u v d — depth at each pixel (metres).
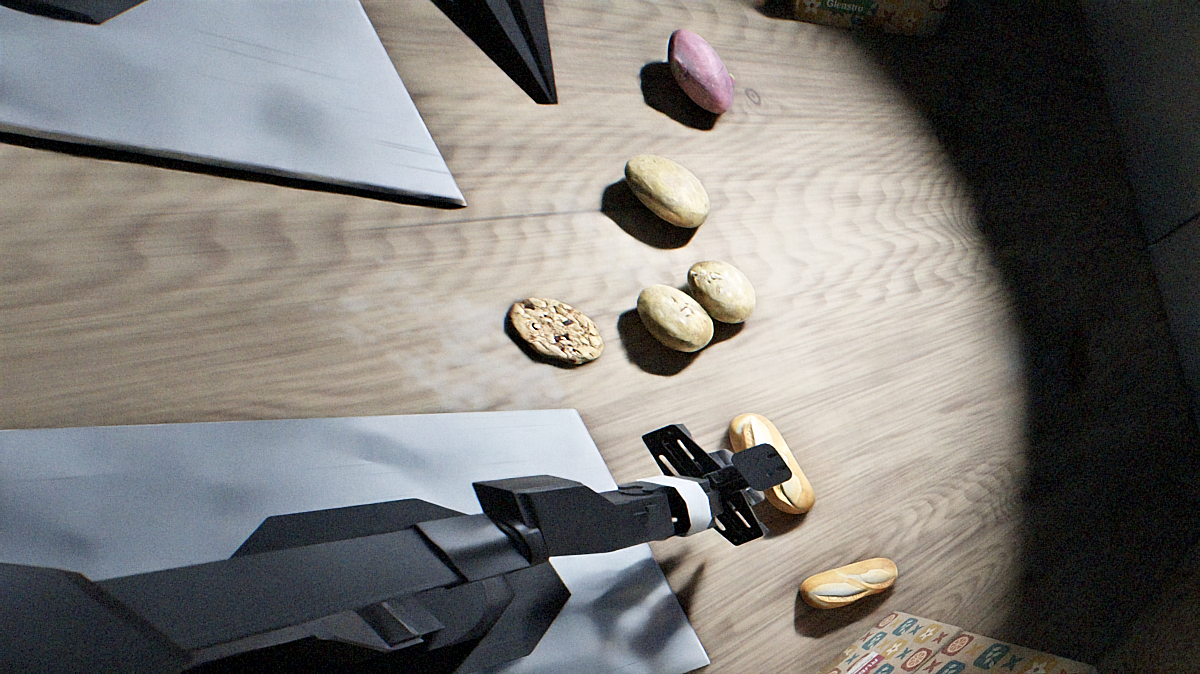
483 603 0.448
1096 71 1.152
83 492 0.353
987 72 0.925
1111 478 1.293
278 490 0.409
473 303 0.487
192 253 0.383
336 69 0.417
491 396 0.500
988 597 1.005
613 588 0.567
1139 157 1.202
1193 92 1.054
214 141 0.380
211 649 0.280
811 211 0.712
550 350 0.520
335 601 0.246
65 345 0.352
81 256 0.354
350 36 0.421
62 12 0.337
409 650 0.419
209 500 0.387
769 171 0.670
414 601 0.415
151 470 0.370
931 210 0.855
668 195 0.554
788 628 0.724
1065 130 1.088
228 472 0.392
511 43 0.236
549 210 0.522
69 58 0.341
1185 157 1.141
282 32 0.398
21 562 0.339
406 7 0.448
